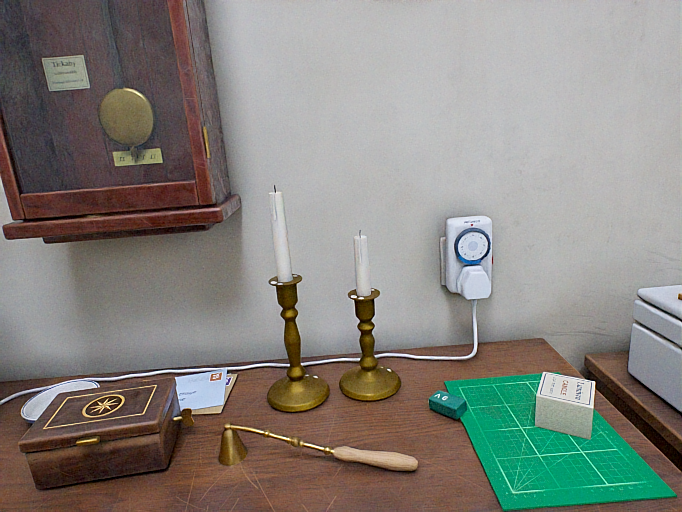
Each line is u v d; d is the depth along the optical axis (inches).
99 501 20.02
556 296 31.61
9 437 25.08
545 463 20.02
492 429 22.47
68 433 20.20
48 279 30.45
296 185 29.14
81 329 31.47
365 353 26.51
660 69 27.75
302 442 21.05
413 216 29.86
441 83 27.68
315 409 25.38
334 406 25.52
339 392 26.83
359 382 26.52
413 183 29.28
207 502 19.48
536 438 21.60
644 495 17.97
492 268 30.95
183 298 31.03
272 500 19.31
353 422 24.00
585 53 27.41
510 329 32.21
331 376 28.64
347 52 27.09
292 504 19.02
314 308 31.44
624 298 31.77
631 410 27.72
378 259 30.60
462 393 25.61
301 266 30.61
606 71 27.71
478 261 28.18
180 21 21.76
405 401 25.45
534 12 26.74
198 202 24.14
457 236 28.05
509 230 30.26
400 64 27.34
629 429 21.84
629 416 27.97
